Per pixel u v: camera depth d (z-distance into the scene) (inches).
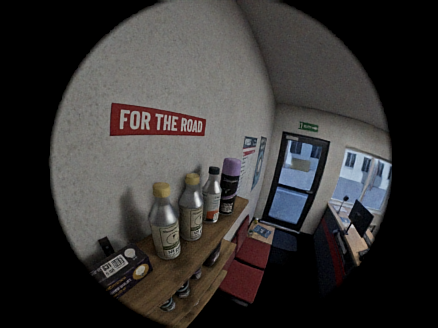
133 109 7.79
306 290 39.65
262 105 44.78
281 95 68.80
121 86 6.38
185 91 11.97
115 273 4.39
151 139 10.08
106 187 7.08
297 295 38.11
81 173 5.24
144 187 10.36
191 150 15.37
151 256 8.47
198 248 10.63
